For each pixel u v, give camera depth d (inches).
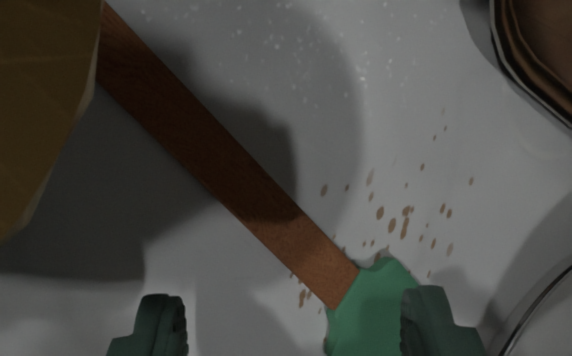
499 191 14.37
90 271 9.69
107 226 9.75
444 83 13.15
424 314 8.13
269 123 11.07
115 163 9.72
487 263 14.40
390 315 12.60
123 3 9.54
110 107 9.60
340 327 11.96
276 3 10.90
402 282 12.68
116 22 9.30
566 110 13.96
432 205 13.32
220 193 10.44
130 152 9.83
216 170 10.36
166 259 10.32
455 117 13.41
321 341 12.14
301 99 11.36
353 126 12.03
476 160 13.88
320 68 11.51
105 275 9.81
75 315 9.63
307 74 11.36
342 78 11.79
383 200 12.60
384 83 12.32
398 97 12.54
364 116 12.14
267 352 11.52
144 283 10.16
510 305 14.97
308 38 11.31
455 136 13.47
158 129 9.78
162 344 7.81
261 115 10.97
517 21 13.87
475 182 13.93
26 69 3.70
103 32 9.22
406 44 12.51
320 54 11.48
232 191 10.55
